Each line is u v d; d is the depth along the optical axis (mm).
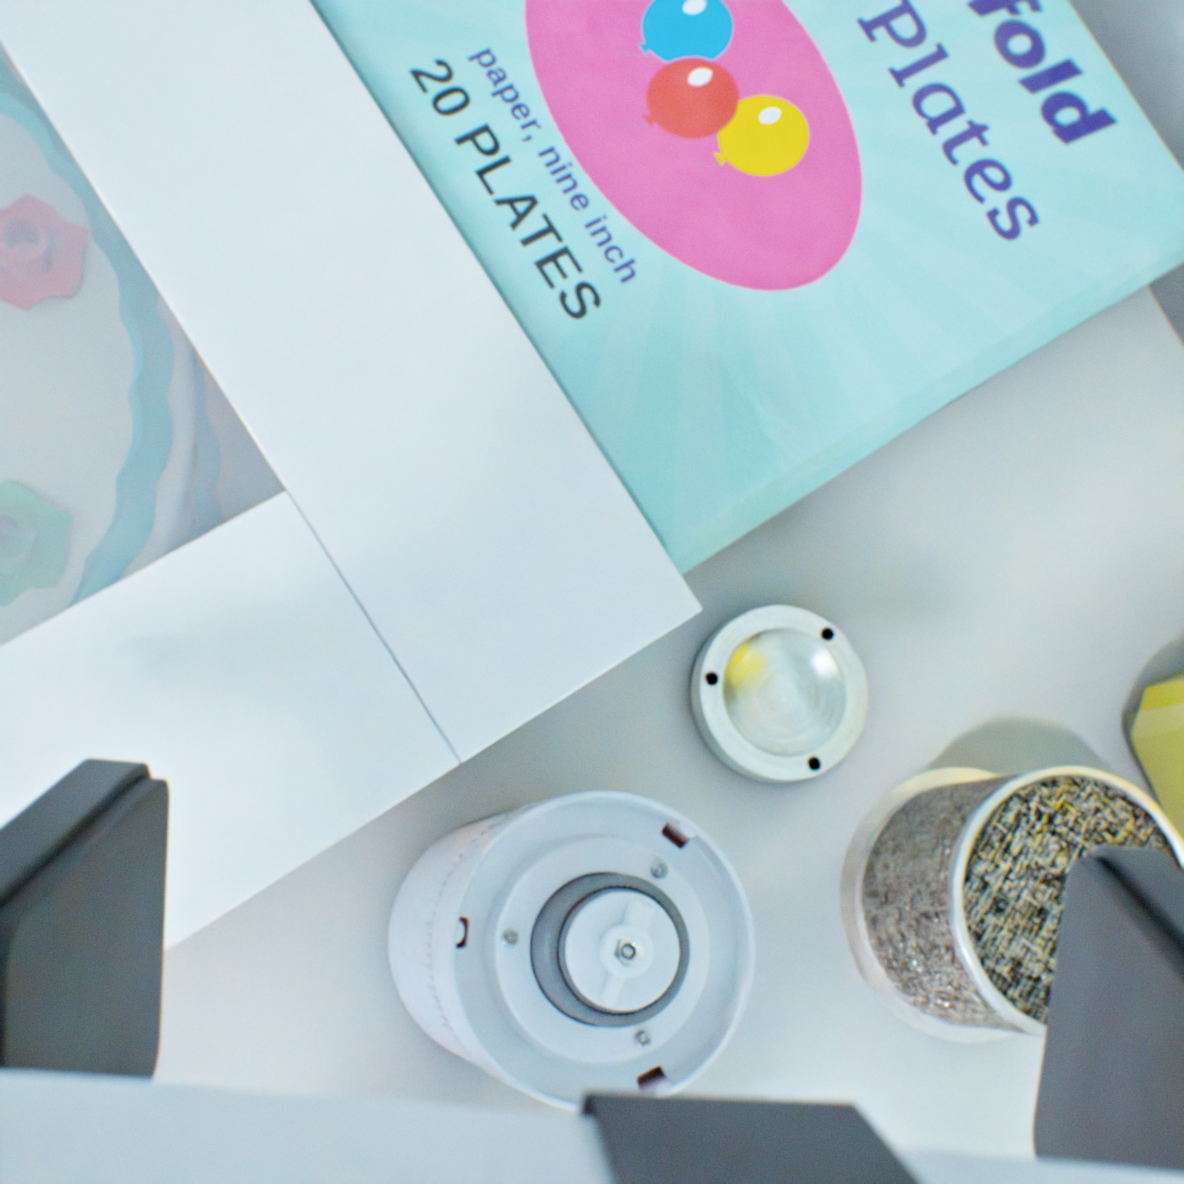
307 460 291
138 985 134
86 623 275
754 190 428
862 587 456
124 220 292
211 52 303
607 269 412
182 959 388
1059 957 139
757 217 427
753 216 427
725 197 426
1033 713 461
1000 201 448
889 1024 430
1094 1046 127
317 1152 67
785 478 414
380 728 284
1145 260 459
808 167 434
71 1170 64
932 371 431
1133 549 481
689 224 421
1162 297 539
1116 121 464
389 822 408
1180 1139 108
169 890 269
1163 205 462
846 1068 424
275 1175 64
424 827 410
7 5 295
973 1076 433
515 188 410
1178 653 478
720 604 443
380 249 304
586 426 402
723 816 431
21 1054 106
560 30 424
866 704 437
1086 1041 129
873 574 457
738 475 409
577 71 422
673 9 434
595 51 425
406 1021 398
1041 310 444
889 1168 68
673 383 410
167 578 280
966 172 447
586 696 428
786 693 437
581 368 404
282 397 293
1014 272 444
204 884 271
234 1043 387
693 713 433
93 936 120
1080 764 461
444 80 412
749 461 411
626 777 426
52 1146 66
